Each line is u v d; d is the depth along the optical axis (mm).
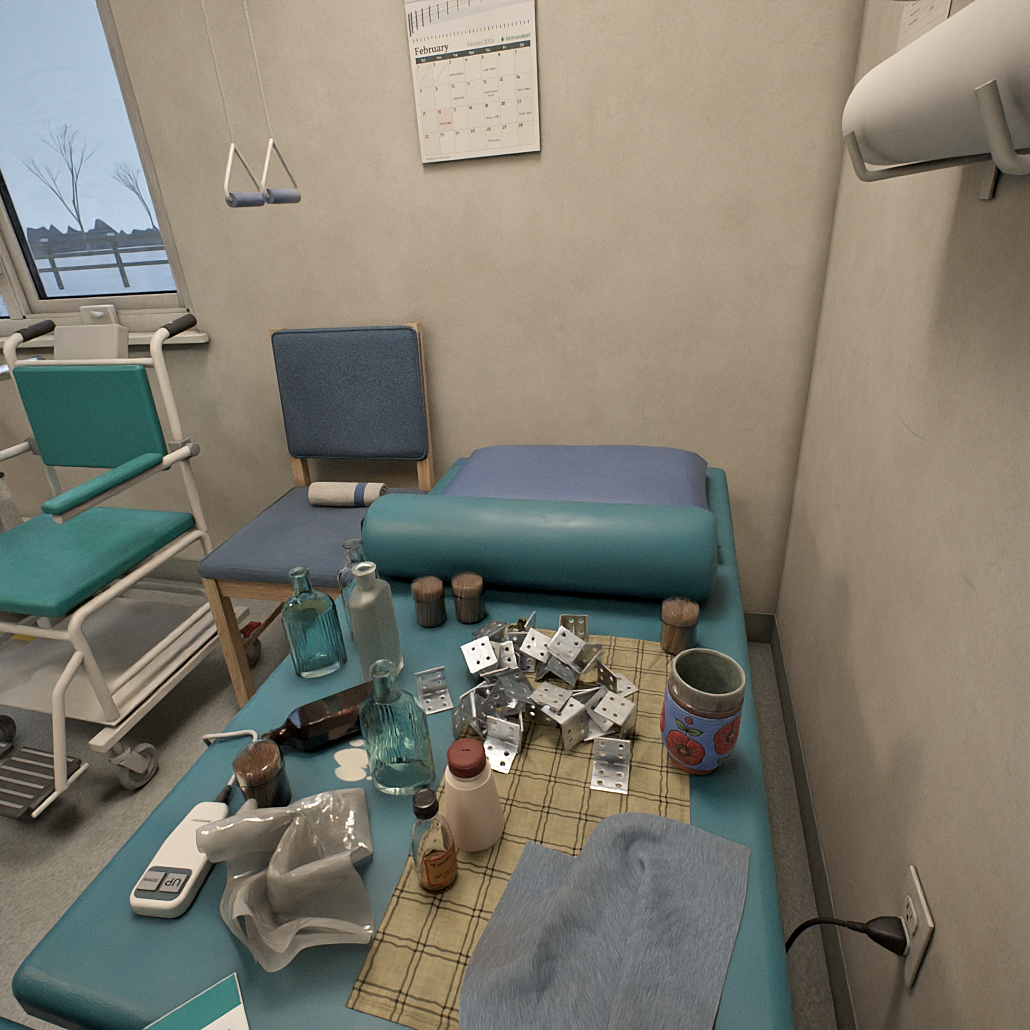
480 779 610
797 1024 959
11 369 1578
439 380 1686
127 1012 530
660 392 1537
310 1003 523
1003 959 523
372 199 1525
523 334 1568
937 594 690
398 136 1446
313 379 1672
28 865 1306
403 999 519
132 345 1917
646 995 499
